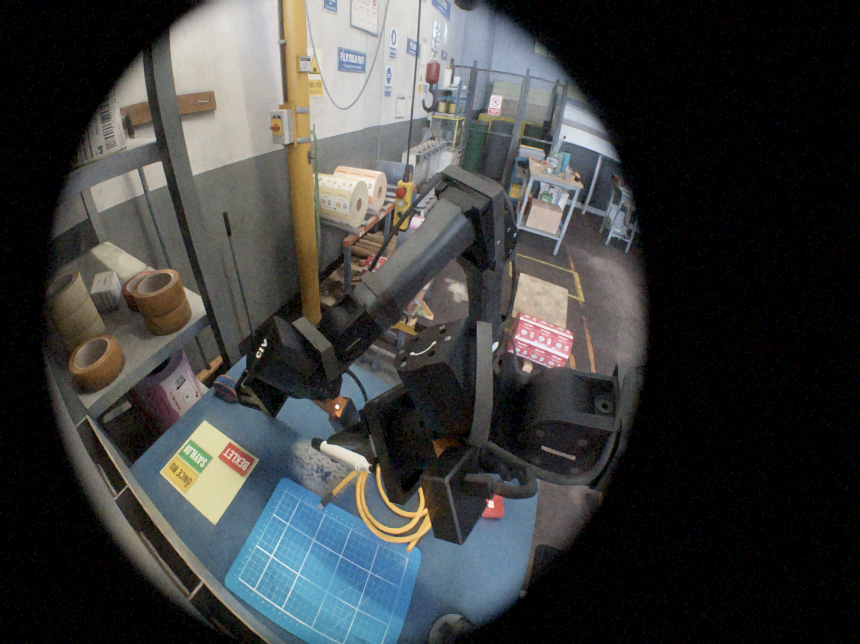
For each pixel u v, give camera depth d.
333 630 0.320
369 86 2.483
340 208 1.869
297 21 1.082
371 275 0.368
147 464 0.486
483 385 0.194
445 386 0.199
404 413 0.295
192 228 0.515
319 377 0.368
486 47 7.490
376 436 0.283
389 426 0.292
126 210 1.080
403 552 0.396
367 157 2.865
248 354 0.341
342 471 0.495
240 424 0.562
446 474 0.162
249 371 0.324
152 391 0.606
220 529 0.416
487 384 0.194
